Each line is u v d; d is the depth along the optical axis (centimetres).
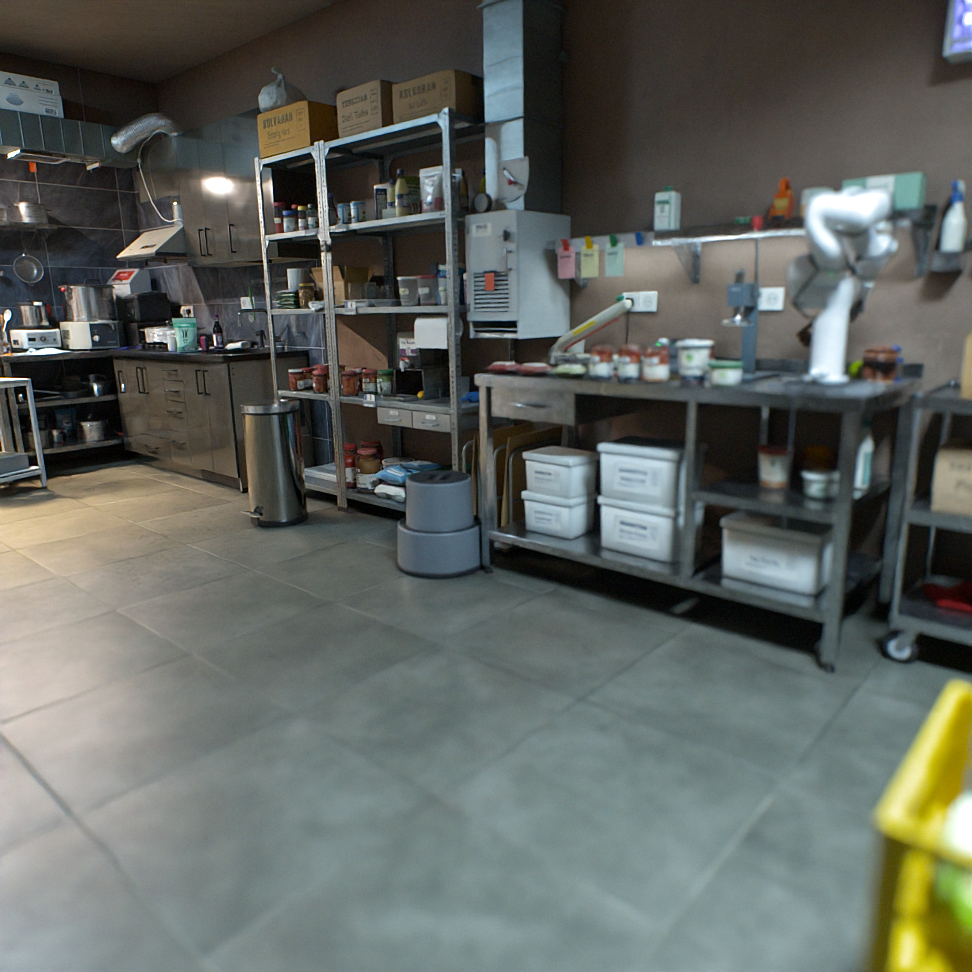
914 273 260.4
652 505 278.2
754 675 234.6
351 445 439.1
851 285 224.0
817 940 137.0
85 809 177.1
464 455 359.8
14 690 234.0
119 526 412.5
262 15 441.5
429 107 345.3
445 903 147.1
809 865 155.2
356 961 134.4
